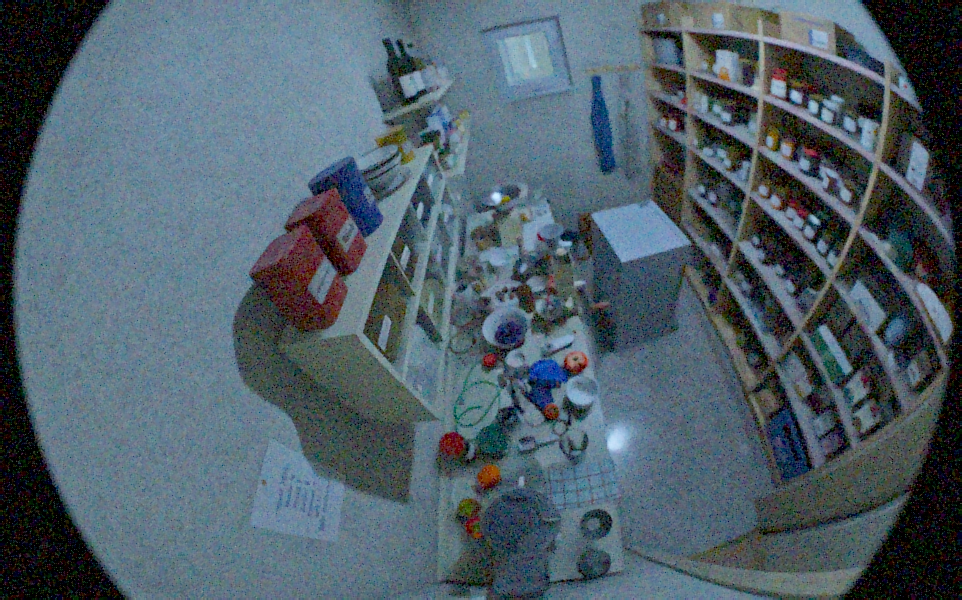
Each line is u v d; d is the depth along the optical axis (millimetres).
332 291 423
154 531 106
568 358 1094
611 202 2687
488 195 1672
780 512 687
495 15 1562
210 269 315
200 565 137
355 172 521
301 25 503
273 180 465
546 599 444
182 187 263
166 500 147
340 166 500
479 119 2172
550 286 1351
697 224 1966
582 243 2906
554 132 2238
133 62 115
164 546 106
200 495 198
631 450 1500
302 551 309
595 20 1531
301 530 330
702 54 1138
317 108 610
